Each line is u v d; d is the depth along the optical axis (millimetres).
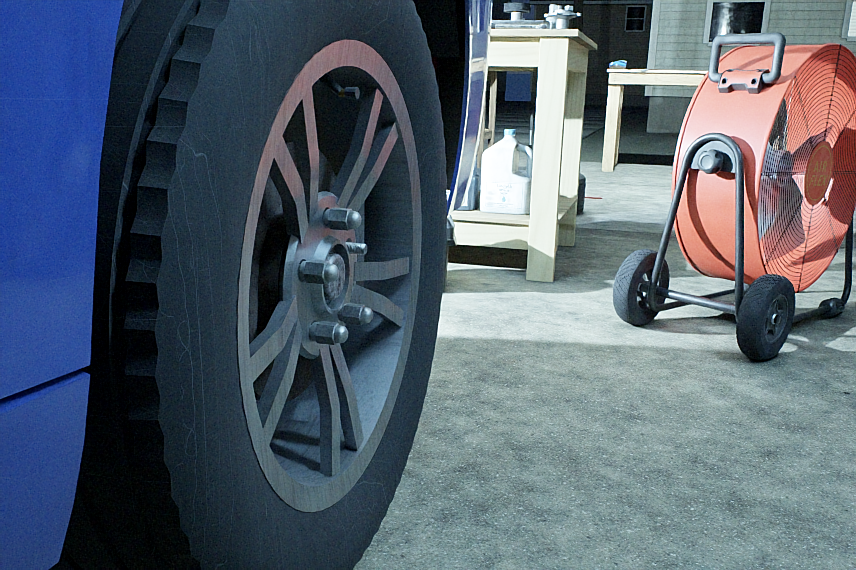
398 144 853
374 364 904
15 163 298
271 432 611
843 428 1473
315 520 689
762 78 1815
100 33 324
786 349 1927
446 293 2376
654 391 1633
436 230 956
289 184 607
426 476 1250
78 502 492
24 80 295
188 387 457
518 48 2432
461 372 1714
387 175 886
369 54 719
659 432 1435
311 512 689
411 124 857
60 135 314
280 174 591
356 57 693
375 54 732
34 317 323
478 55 1112
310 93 620
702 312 2238
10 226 302
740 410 1545
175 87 453
